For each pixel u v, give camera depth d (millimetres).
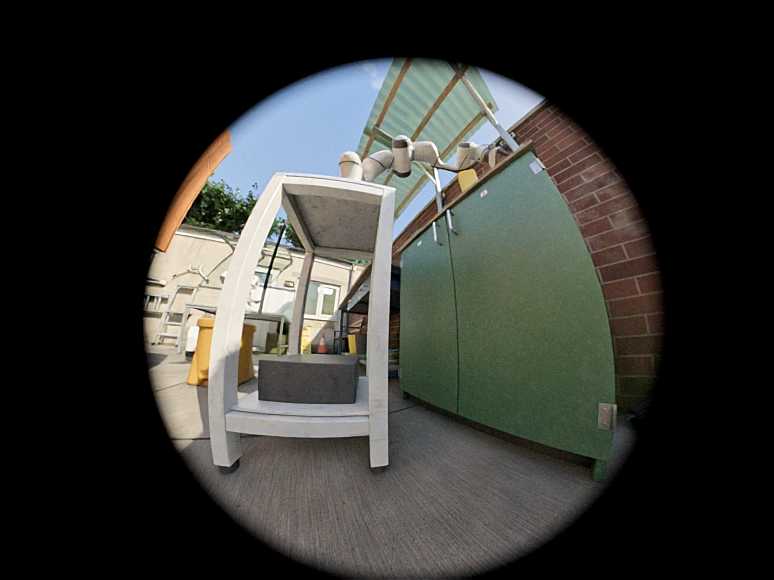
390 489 199
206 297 1834
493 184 350
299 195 340
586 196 354
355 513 146
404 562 84
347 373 312
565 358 209
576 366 191
